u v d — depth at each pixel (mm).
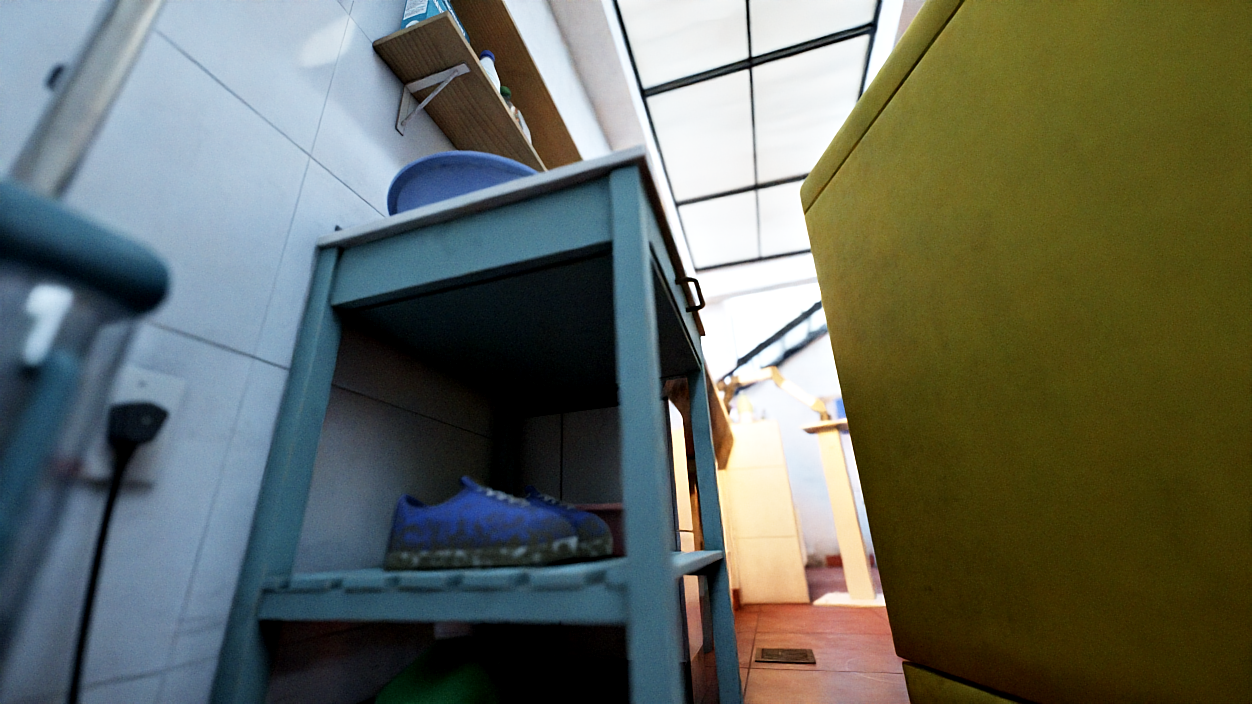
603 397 1086
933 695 749
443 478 876
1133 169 503
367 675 658
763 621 1700
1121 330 509
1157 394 477
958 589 708
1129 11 510
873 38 2430
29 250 259
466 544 510
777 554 2192
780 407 4842
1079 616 543
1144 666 481
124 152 477
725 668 763
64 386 222
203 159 549
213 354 528
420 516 537
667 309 691
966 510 698
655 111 2889
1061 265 573
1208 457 438
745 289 4373
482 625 923
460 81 930
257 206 604
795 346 4974
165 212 504
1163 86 479
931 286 777
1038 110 607
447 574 446
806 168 3344
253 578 508
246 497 540
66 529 398
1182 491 456
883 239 898
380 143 846
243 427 548
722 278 4471
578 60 2232
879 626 1528
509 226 585
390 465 756
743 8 2325
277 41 670
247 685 476
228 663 480
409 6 904
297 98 688
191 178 534
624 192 534
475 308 665
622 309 480
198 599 481
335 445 663
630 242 507
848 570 2104
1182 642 453
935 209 773
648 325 465
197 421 504
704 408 926
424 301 640
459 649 523
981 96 692
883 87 911
